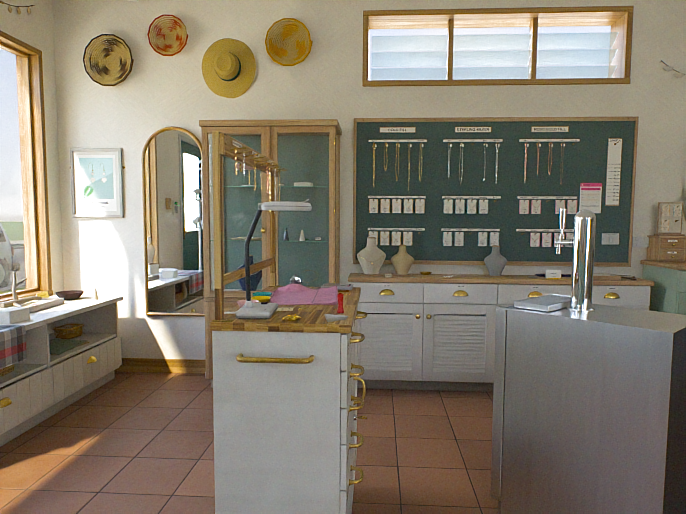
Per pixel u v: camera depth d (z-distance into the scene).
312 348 1.462
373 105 3.683
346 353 1.459
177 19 3.661
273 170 2.099
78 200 3.860
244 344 1.473
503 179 3.647
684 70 3.536
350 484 1.638
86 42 3.771
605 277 3.404
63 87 3.809
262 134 3.350
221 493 1.515
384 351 3.510
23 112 3.639
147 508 2.096
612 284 3.377
